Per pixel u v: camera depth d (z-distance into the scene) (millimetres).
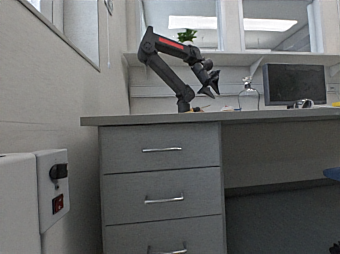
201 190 407
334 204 938
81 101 458
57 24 558
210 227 406
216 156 413
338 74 1273
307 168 1222
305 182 1209
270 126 1154
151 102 1117
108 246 381
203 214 406
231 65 1166
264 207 962
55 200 240
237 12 1200
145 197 382
